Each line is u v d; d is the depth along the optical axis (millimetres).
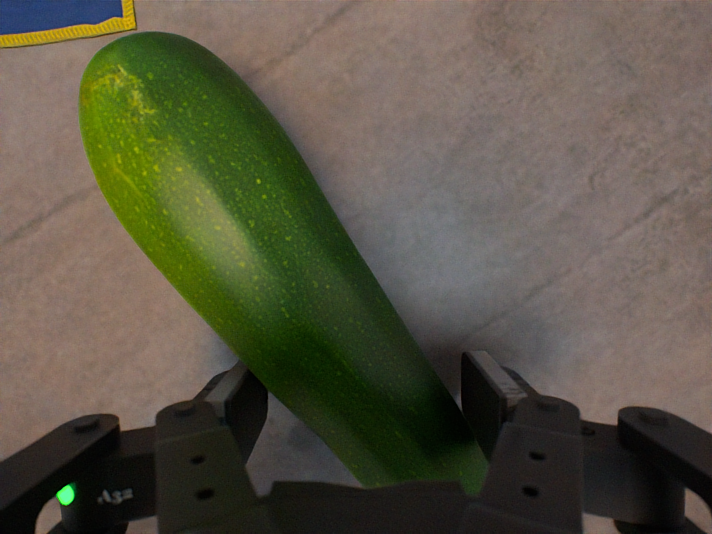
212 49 144
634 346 144
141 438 89
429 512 59
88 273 146
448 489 65
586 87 142
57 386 147
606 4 142
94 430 83
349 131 144
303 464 146
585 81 142
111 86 93
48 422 147
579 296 144
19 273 146
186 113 92
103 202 145
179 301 146
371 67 143
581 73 142
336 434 108
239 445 104
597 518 145
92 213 146
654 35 142
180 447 67
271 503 62
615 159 143
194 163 91
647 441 76
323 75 143
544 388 144
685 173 142
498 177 143
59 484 71
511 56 142
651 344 144
